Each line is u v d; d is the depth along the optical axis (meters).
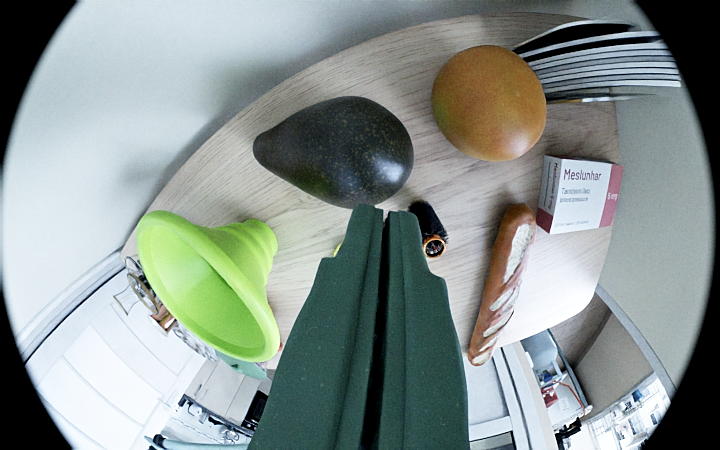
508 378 0.695
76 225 0.088
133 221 0.258
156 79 0.060
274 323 0.103
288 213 0.178
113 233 0.213
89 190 0.079
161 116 0.094
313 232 0.183
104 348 0.471
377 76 0.120
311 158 0.092
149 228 0.090
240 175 0.168
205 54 0.070
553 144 0.113
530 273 0.168
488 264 0.171
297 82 0.128
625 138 0.098
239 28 0.065
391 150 0.087
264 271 0.152
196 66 0.074
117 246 0.302
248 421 1.558
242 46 0.082
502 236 0.140
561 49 0.055
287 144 0.098
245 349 0.137
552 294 0.176
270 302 0.239
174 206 0.199
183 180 0.180
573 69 0.054
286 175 0.112
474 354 0.207
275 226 0.186
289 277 0.212
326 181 0.096
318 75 0.124
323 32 0.104
